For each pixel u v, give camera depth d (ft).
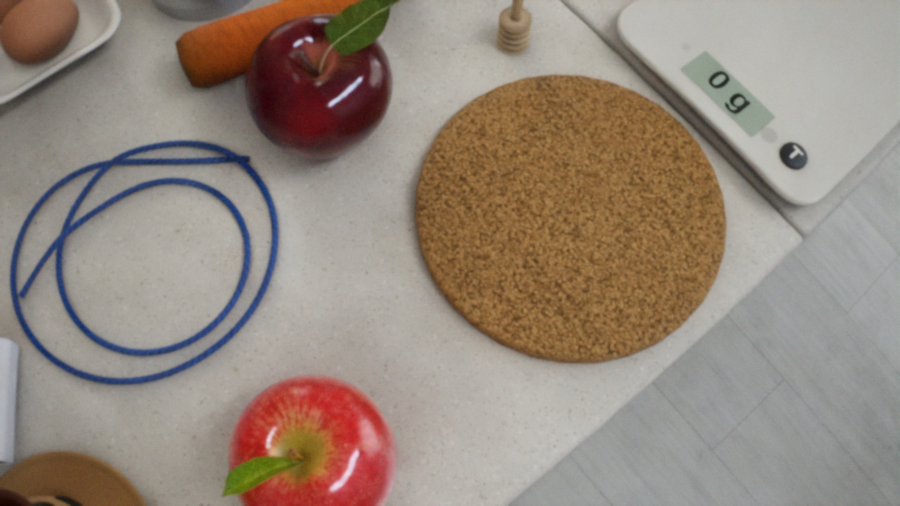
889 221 4.547
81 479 1.161
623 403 1.261
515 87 1.462
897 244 4.484
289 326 1.301
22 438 1.206
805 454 3.966
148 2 1.583
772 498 3.871
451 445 1.228
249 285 1.329
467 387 1.266
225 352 1.280
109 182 1.405
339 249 1.359
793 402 4.083
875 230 4.519
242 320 1.291
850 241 4.485
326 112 1.222
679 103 1.499
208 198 1.394
